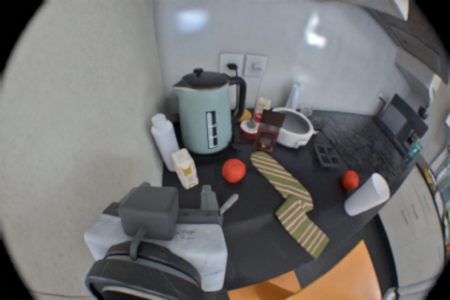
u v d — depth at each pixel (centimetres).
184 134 36.7
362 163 44.6
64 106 6.4
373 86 59.0
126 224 6.1
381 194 23.5
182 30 31.8
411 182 59.6
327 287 22.5
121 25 12.4
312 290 22.8
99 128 12.4
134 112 22.6
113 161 15.2
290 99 54.7
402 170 43.9
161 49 34.8
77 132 8.6
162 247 6.1
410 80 42.3
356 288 19.4
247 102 59.3
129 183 18.9
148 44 26.4
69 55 5.2
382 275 58.0
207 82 26.8
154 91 35.0
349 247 92.3
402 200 68.3
